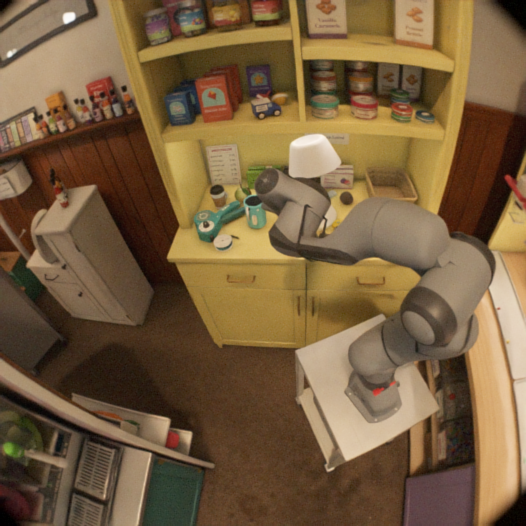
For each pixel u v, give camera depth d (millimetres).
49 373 1905
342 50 725
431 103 922
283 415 1614
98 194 1600
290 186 698
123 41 742
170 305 2214
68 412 503
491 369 773
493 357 798
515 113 986
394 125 881
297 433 1532
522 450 548
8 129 1378
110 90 1152
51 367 1939
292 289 1346
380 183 1394
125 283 1915
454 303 389
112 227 1760
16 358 1693
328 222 1252
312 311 1388
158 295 2287
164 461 936
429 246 417
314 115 946
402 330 601
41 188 1745
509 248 1049
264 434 1552
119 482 764
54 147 1490
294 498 1281
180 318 2131
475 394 738
